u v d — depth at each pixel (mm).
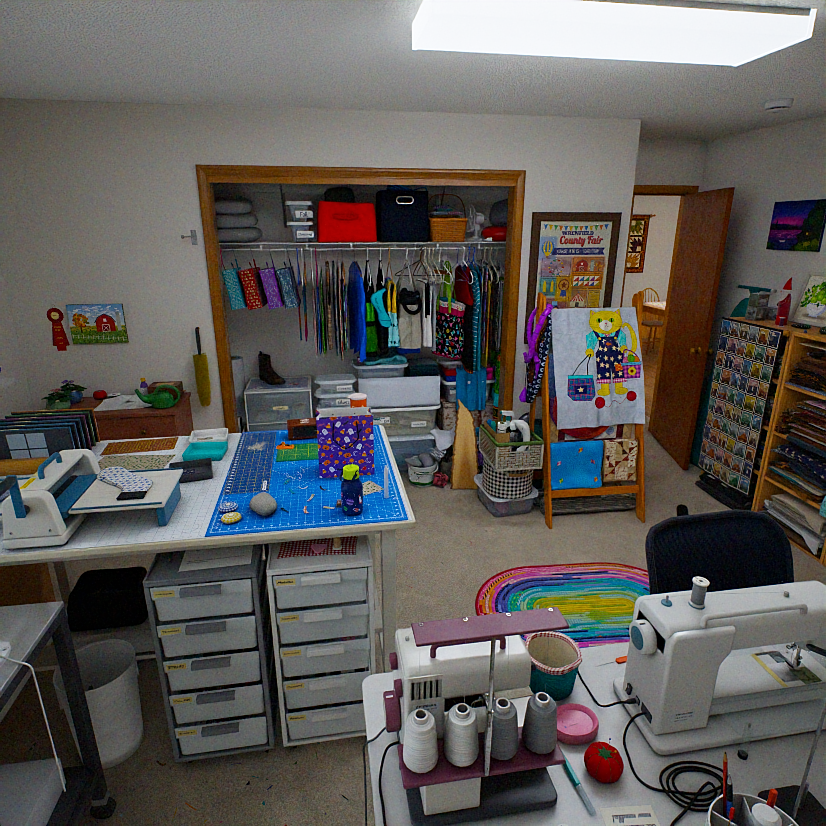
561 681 1266
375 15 1789
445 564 3126
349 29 1915
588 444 3517
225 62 2296
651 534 1568
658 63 2309
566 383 3495
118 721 1912
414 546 3303
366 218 3734
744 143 3975
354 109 3203
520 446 3513
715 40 1795
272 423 3990
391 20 1832
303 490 1943
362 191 4017
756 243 3914
